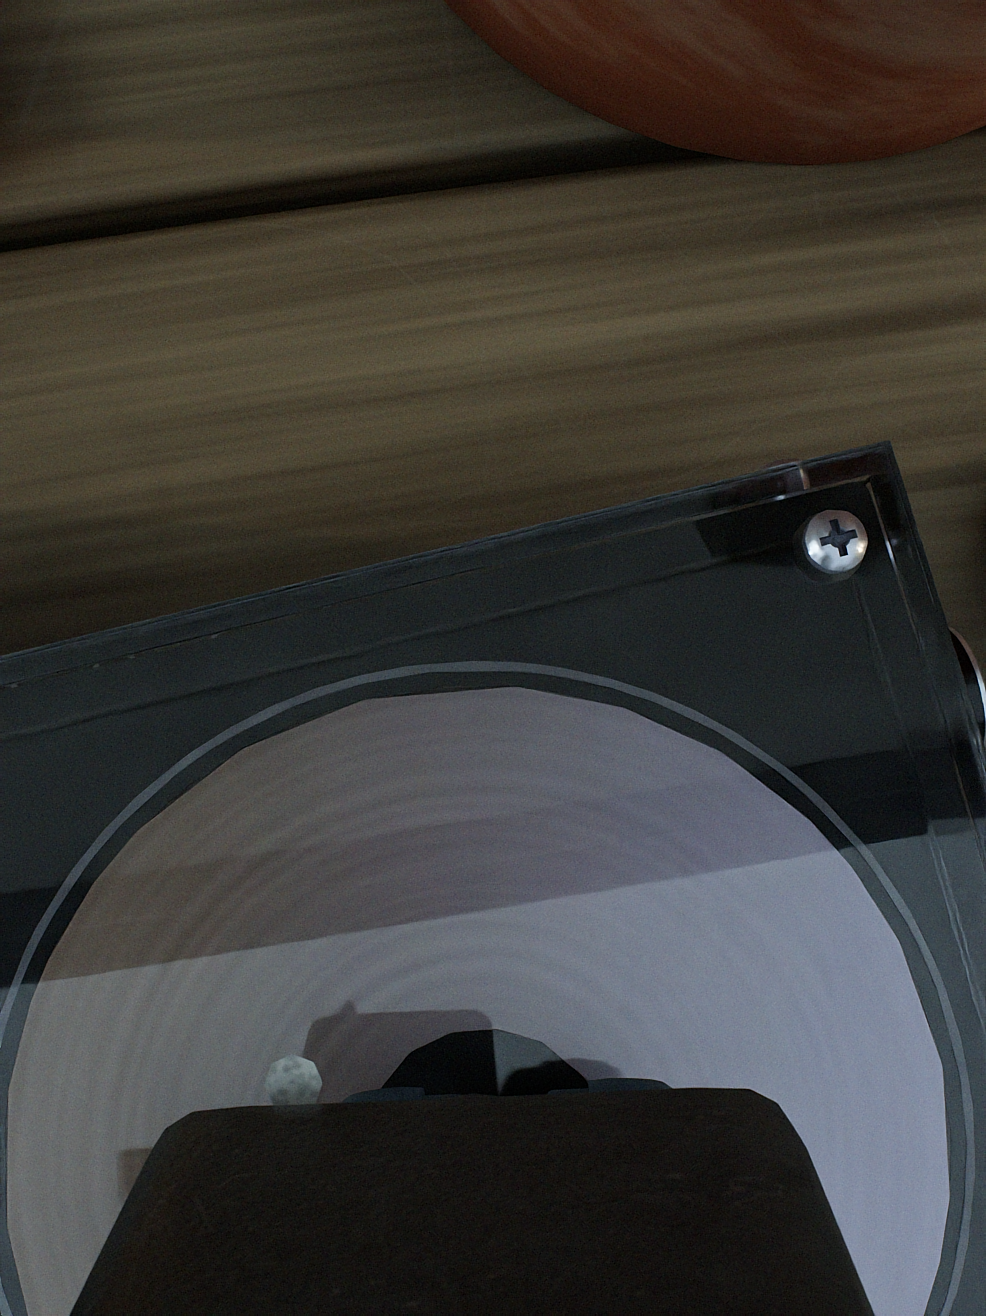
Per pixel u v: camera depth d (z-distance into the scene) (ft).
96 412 0.738
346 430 0.743
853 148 0.745
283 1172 0.205
